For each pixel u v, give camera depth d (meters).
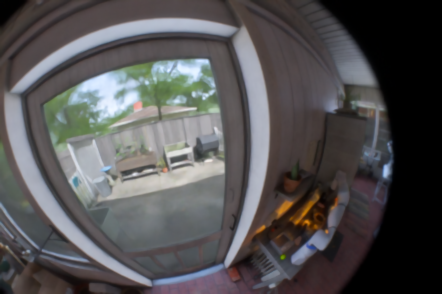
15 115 0.155
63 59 0.174
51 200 0.308
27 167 0.220
